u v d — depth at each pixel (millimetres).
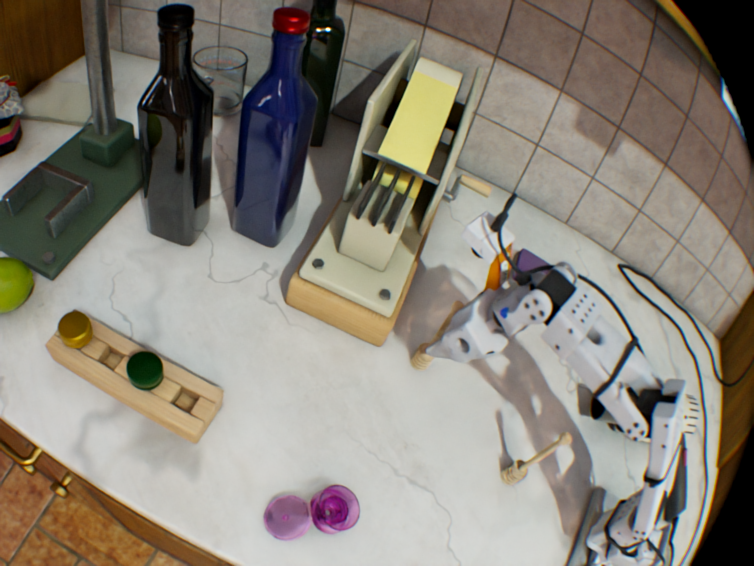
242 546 396
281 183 507
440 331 458
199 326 523
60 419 450
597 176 579
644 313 580
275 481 433
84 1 455
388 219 470
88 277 549
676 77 369
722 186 404
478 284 582
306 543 400
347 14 617
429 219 520
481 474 441
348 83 706
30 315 514
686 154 438
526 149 626
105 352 469
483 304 396
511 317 348
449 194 530
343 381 497
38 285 537
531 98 564
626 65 428
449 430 469
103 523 1196
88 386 474
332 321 525
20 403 455
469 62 579
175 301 538
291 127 449
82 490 753
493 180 696
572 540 389
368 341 520
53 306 523
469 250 614
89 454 434
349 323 514
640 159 509
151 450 442
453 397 491
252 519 411
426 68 513
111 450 438
